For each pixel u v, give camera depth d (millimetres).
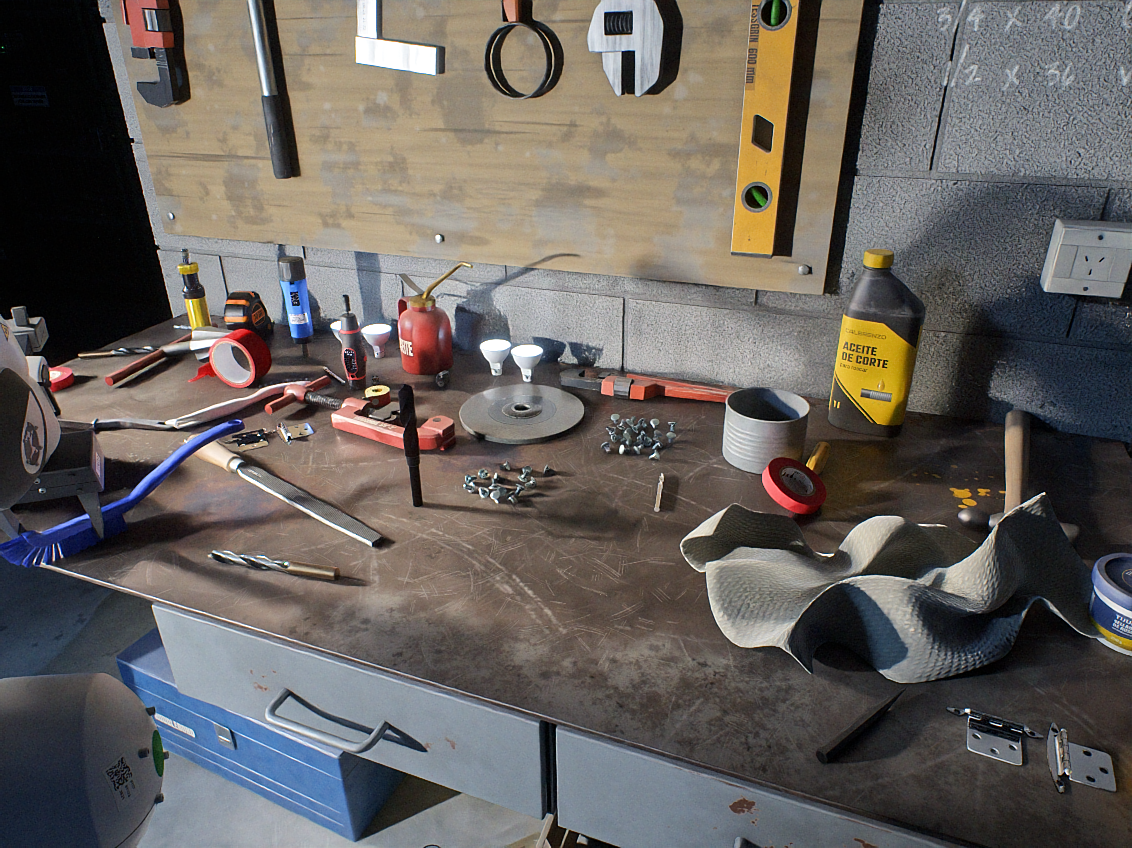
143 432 1103
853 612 701
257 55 1223
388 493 949
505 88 1131
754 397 1032
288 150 1311
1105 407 1034
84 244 4707
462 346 1373
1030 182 962
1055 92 911
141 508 928
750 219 1057
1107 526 863
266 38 1216
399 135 1225
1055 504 903
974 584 694
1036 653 693
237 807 1335
